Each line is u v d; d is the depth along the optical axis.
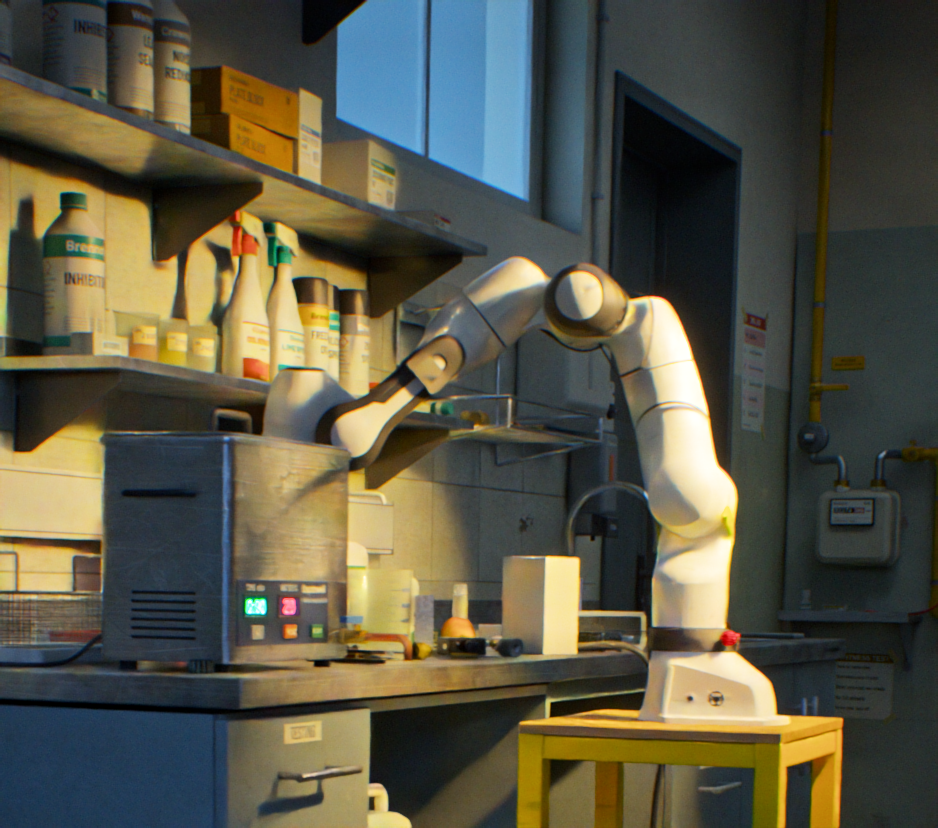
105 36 3.192
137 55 3.277
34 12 3.332
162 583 2.827
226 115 3.499
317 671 2.930
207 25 3.780
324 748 2.933
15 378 3.306
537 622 3.774
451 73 4.963
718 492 3.357
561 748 3.333
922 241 6.933
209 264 3.810
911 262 6.950
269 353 3.757
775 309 6.951
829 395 7.077
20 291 3.319
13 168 3.290
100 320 3.312
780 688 4.938
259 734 2.770
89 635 3.309
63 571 3.454
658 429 3.391
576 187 5.404
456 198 4.734
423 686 3.157
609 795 3.711
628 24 5.622
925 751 7.041
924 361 6.956
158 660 2.842
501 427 4.405
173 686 2.715
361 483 4.379
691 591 3.405
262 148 3.598
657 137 6.122
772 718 3.403
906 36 6.946
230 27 3.849
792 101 6.984
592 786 4.346
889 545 6.867
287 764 2.841
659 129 6.016
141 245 3.612
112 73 3.272
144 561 2.835
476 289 3.429
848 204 7.048
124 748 2.753
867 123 7.009
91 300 3.294
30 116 3.105
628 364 3.413
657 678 3.431
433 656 3.620
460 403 4.795
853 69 7.014
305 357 3.876
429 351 3.388
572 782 4.361
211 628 2.805
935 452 6.897
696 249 6.530
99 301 3.307
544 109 5.422
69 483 3.395
